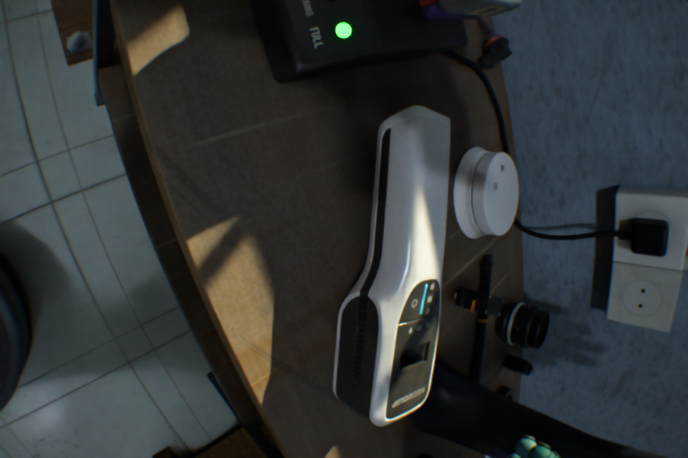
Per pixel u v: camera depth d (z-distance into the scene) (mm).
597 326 415
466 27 328
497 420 237
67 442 714
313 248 229
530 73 373
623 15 259
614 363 405
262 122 197
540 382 529
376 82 251
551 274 453
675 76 243
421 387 232
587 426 470
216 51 173
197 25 163
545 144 395
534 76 370
